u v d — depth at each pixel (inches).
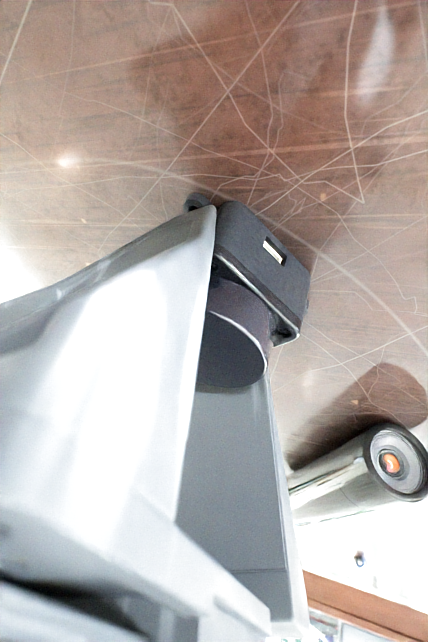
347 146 3.00
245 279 3.36
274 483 3.40
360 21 2.39
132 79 3.15
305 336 5.09
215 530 3.30
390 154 2.95
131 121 3.45
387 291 4.02
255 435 3.81
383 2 2.29
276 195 3.56
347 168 3.14
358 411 6.17
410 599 18.87
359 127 2.87
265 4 2.48
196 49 2.82
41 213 4.89
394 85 2.59
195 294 2.23
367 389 5.59
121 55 3.03
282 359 5.71
